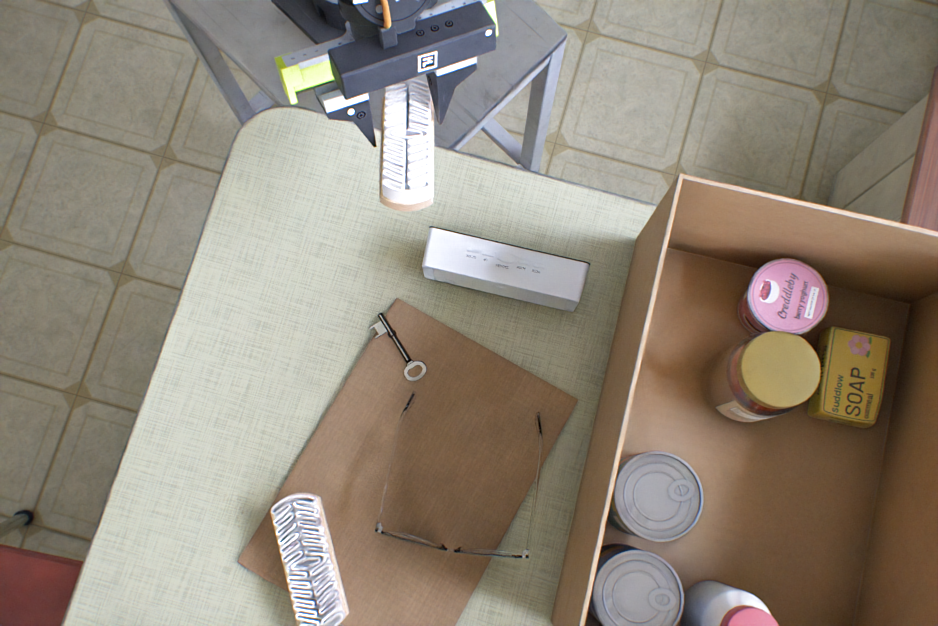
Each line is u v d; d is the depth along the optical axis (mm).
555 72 1190
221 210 957
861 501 907
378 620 886
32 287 1698
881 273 870
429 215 957
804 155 1744
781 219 797
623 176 1737
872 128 1753
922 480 822
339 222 955
